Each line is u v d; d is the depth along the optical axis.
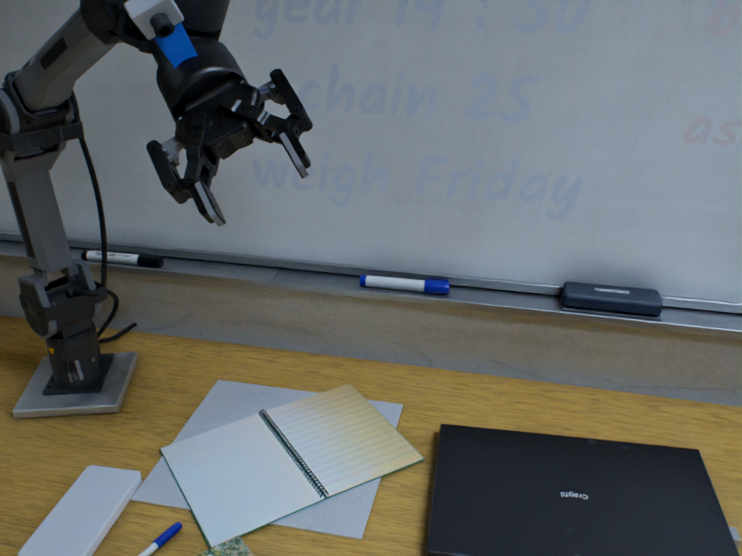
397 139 1.009
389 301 1.141
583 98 0.931
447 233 1.053
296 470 0.929
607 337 1.084
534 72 0.930
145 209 1.151
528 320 1.101
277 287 1.088
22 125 0.878
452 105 0.972
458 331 1.137
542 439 0.958
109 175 1.139
